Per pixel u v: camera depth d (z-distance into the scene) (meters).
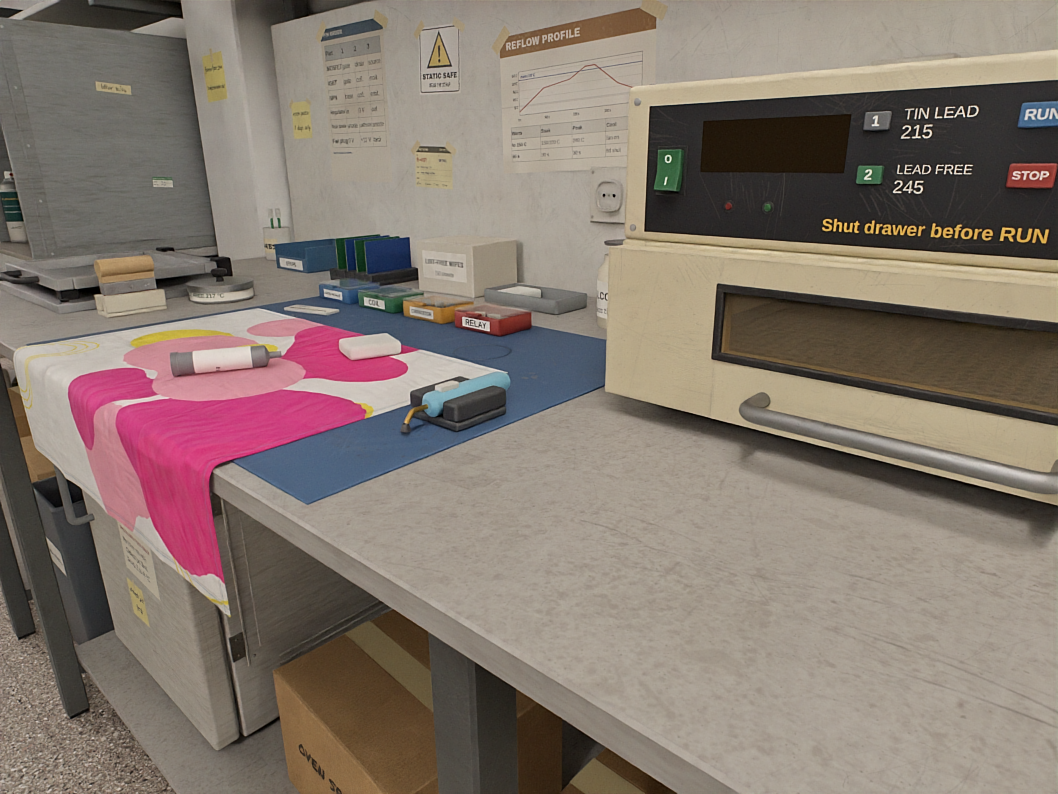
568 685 0.297
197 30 1.621
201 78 1.663
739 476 0.488
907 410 0.444
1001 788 0.246
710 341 0.526
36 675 1.595
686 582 0.367
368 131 1.405
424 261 1.174
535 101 1.110
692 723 0.275
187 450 0.535
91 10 1.772
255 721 1.225
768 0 0.843
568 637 0.325
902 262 0.448
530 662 0.311
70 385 0.704
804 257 0.488
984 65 0.394
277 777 1.158
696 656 0.312
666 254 0.533
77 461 0.742
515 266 1.189
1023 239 0.402
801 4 0.820
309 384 0.689
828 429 0.442
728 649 0.316
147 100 1.661
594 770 0.854
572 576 0.373
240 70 1.542
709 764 0.256
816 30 0.816
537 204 1.160
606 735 0.287
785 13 0.834
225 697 1.170
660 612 0.343
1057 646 0.316
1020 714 0.278
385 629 1.176
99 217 1.637
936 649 0.315
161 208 1.733
